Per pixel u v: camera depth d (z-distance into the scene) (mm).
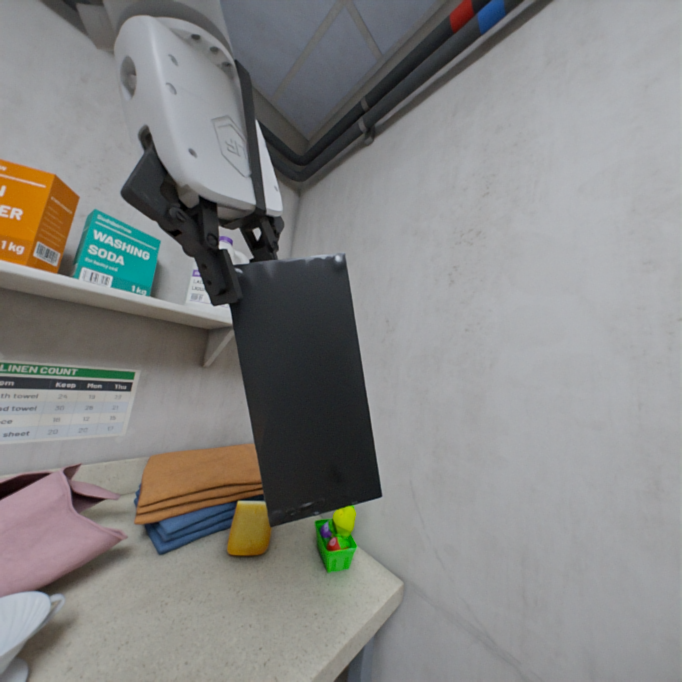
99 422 676
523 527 398
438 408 530
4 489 496
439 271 589
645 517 317
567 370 396
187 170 145
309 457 209
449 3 730
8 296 572
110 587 423
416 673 466
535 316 439
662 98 377
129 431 721
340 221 915
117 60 145
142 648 342
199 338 862
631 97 403
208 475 614
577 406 380
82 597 401
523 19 559
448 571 460
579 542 353
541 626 364
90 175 674
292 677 329
